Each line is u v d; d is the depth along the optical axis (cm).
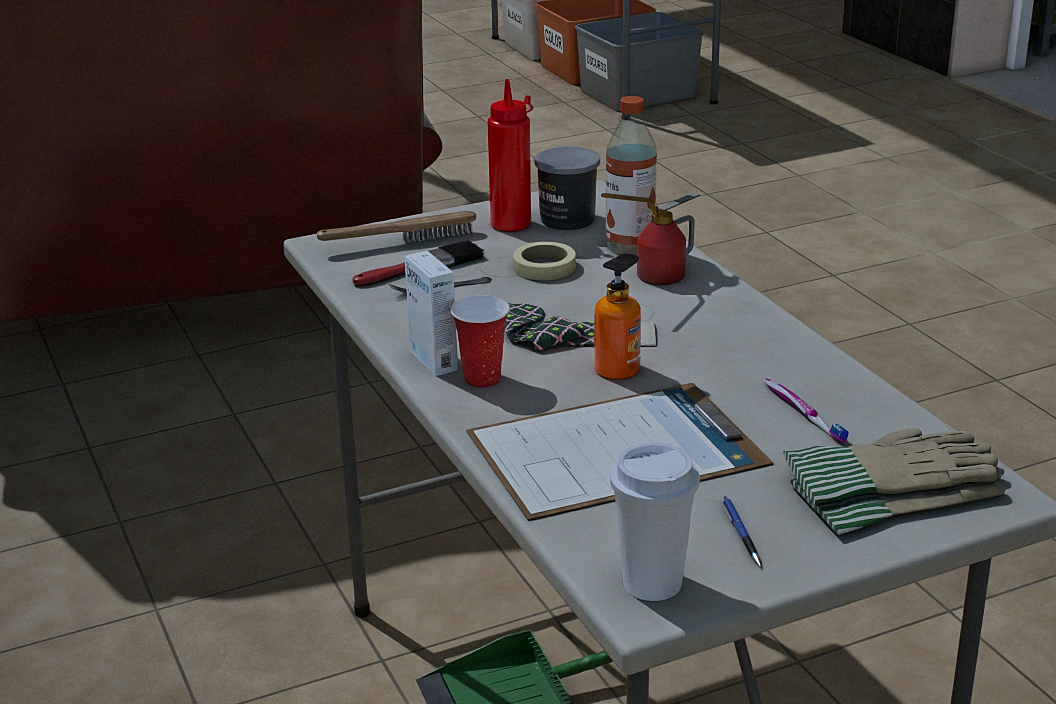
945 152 496.9
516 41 603.5
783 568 173.3
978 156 493.0
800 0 662.9
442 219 255.8
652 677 270.9
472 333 207.0
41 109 323.8
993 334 383.7
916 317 392.9
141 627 286.7
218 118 335.1
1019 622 282.4
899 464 185.8
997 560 299.5
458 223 256.6
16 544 311.6
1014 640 277.8
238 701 267.7
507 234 258.5
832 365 215.3
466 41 619.2
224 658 278.1
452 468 333.6
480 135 520.6
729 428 198.5
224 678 273.2
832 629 281.7
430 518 316.7
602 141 512.8
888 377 365.3
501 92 560.8
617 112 538.5
